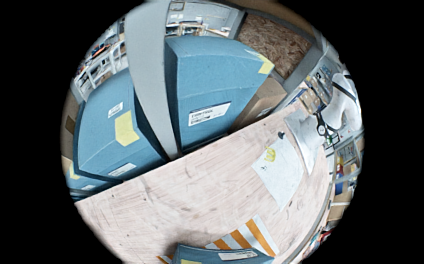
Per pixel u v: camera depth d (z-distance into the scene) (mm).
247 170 241
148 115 106
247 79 170
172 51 90
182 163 217
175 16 1693
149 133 233
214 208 192
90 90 910
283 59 297
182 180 203
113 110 121
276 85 347
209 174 220
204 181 212
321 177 311
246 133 281
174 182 197
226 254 115
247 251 125
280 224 189
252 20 235
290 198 231
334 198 217
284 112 377
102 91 126
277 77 438
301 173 278
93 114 102
